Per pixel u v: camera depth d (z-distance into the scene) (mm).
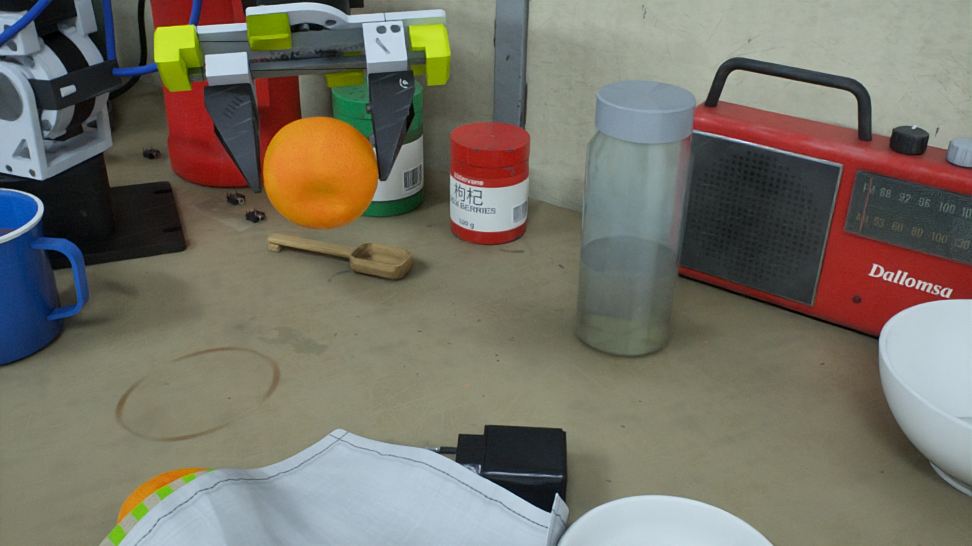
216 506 447
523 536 488
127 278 725
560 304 706
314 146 502
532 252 778
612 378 624
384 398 599
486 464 502
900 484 539
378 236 797
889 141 636
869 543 498
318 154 502
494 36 852
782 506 521
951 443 489
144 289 711
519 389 611
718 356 650
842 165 630
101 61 726
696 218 708
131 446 553
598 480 537
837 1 673
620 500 471
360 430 571
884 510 521
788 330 681
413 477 516
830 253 660
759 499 526
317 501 510
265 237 790
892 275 641
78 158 744
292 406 590
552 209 851
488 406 595
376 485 523
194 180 872
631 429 578
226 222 813
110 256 744
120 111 1049
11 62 688
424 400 599
